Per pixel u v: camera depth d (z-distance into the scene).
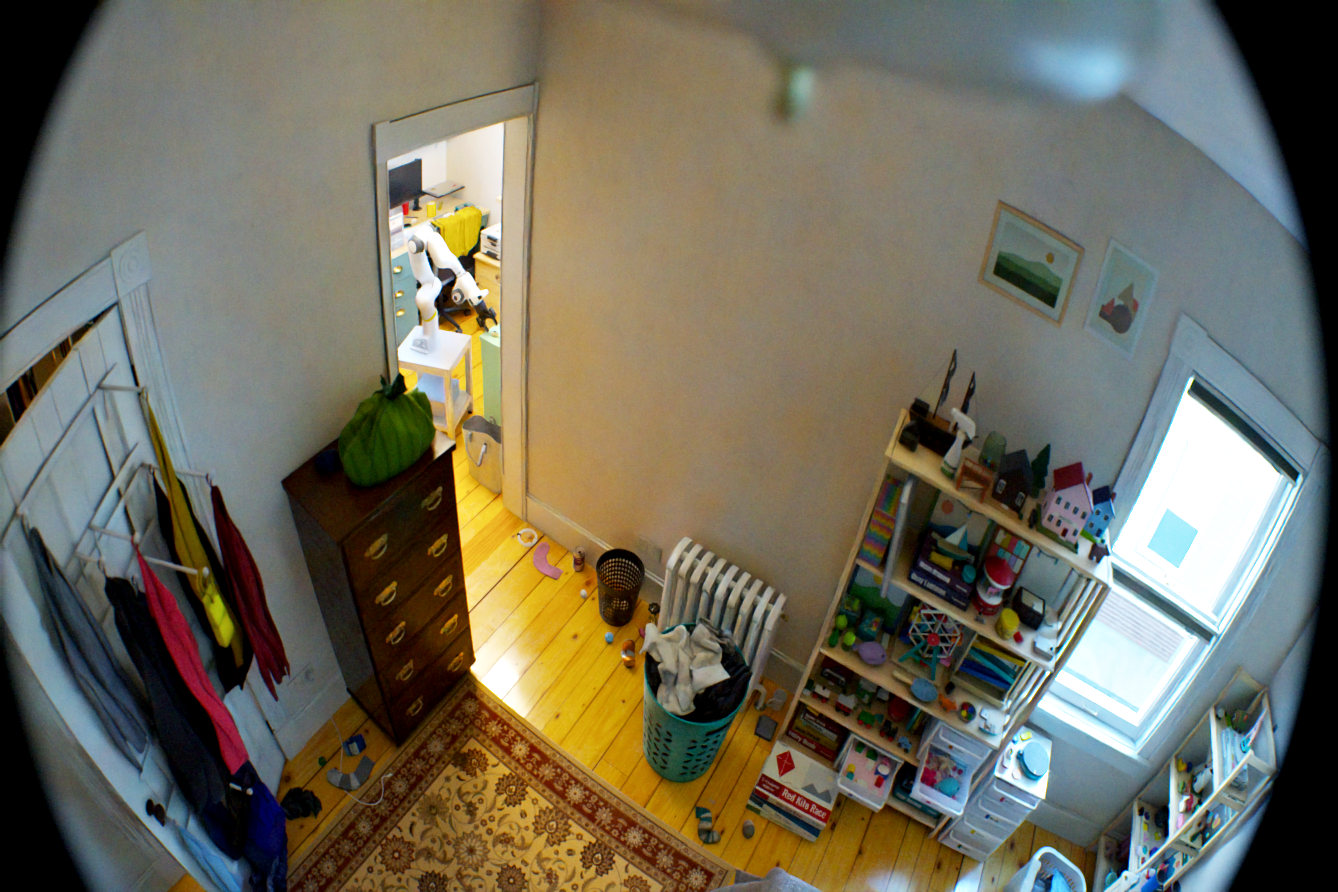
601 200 2.607
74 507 1.057
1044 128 1.553
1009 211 1.730
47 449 0.930
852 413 2.388
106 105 0.941
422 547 2.314
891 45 0.162
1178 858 1.724
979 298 1.926
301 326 1.930
